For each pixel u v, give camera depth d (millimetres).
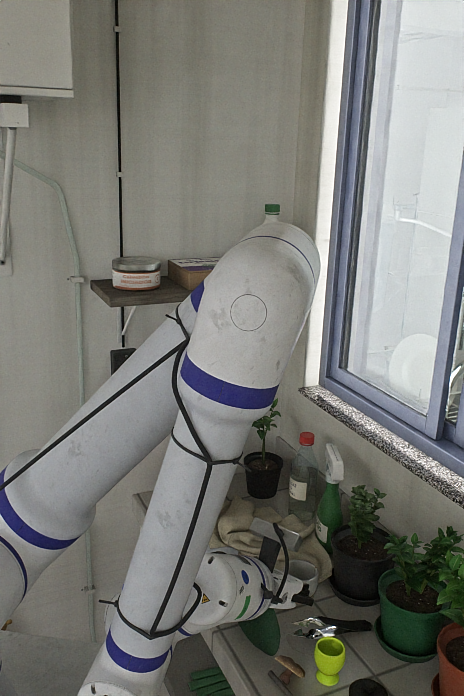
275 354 695
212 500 773
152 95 1387
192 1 1364
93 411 854
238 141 1496
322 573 1373
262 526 1146
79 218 1399
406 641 1143
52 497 947
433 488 1240
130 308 1506
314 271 791
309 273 738
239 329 676
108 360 1521
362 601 1272
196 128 1447
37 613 1641
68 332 1462
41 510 948
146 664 857
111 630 870
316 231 1536
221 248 1557
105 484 947
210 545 1439
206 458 736
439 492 1226
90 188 1390
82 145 1358
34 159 1327
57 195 1366
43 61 974
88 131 1354
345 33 1420
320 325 1619
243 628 1192
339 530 1346
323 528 1424
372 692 1077
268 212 1485
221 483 767
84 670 1064
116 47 1322
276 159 1548
